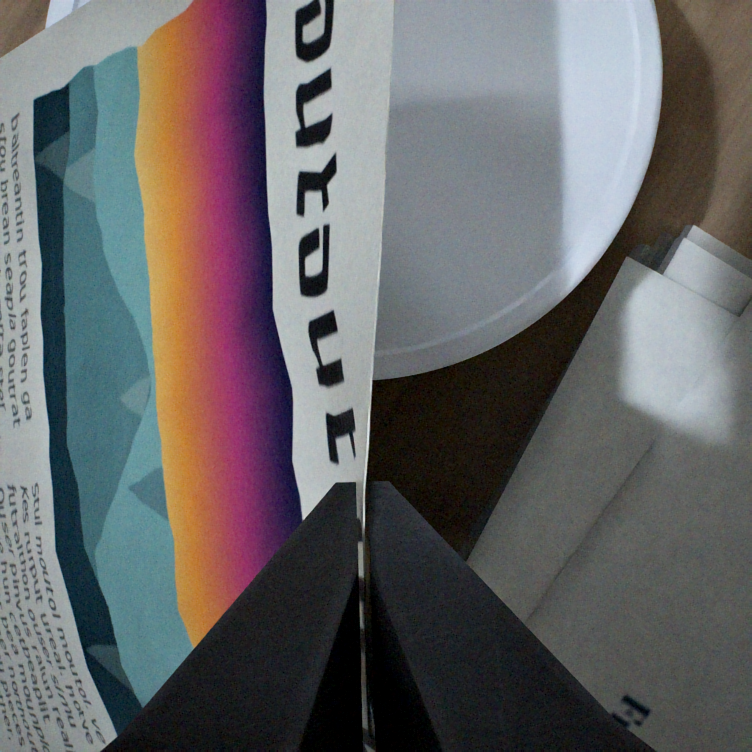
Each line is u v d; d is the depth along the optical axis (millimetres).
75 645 190
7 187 199
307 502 141
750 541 258
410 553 112
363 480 120
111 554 176
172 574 164
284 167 142
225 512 154
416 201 197
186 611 162
